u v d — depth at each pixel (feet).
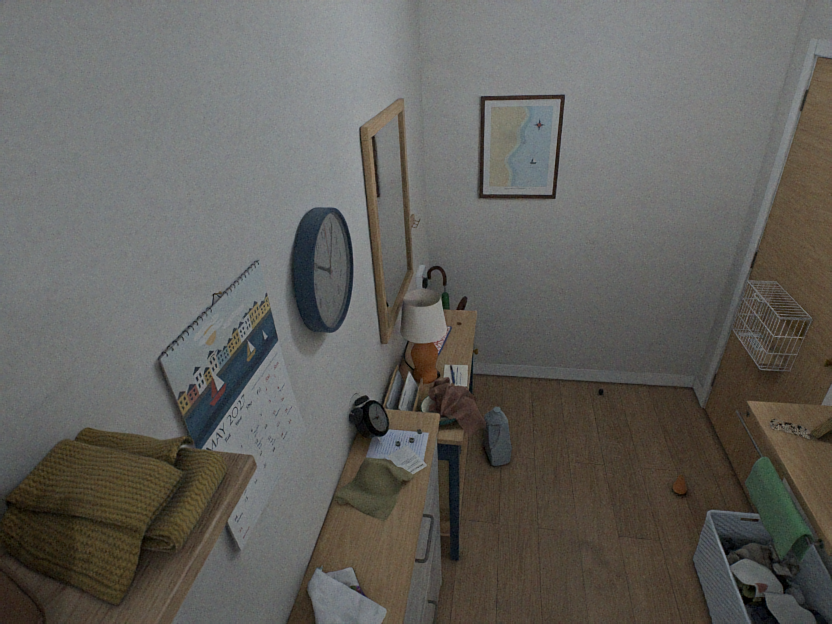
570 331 10.265
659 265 9.199
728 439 8.744
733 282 8.842
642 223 8.850
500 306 10.243
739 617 5.585
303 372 3.701
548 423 9.750
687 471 8.537
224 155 2.513
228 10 2.470
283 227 3.248
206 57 2.312
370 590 3.722
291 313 3.438
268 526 3.205
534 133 8.334
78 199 1.641
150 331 2.028
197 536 1.346
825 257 6.285
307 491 3.879
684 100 7.721
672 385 10.486
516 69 7.919
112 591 1.202
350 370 4.910
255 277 2.852
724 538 6.826
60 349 1.597
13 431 1.440
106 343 1.794
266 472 3.046
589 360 10.553
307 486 3.875
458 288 10.194
